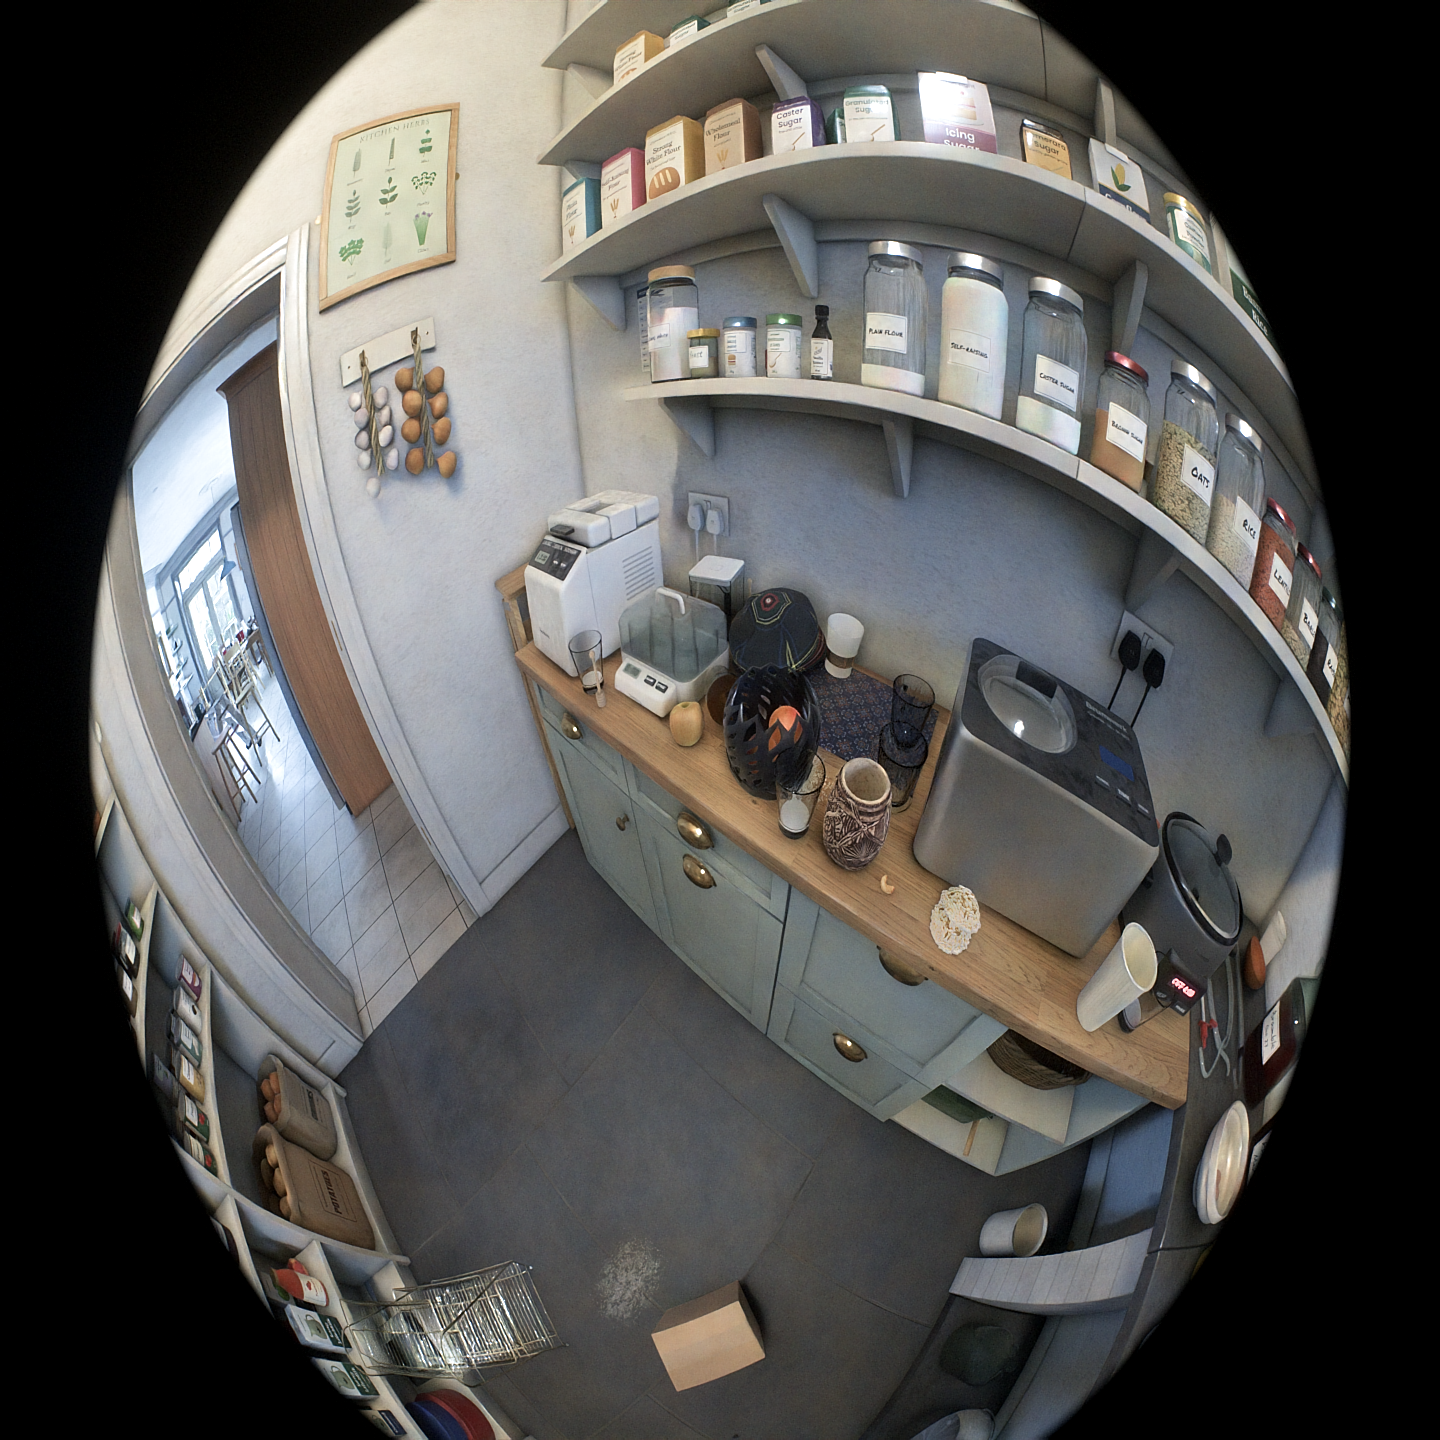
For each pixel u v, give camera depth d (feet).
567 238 2.118
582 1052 3.855
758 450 2.907
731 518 3.376
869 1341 1.594
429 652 3.502
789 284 2.087
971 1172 2.566
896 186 1.036
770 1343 1.762
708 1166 3.085
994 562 2.100
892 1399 0.969
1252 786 0.792
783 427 2.684
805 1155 3.101
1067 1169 2.064
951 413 1.292
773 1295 2.132
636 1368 1.533
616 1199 2.809
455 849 4.305
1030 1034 1.286
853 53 0.648
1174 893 0.941
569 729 3.345
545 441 3.860
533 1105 3.375
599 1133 3.267
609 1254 2.401
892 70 0.683
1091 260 0.671
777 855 2.045
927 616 2.598
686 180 1.511
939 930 1.638
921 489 2.244
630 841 3.659
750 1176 3.001
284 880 4.665
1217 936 0.627
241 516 2.493
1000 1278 1.267
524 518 4.001
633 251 2.170
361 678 2.849
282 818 5.756
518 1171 2.842
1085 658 1.843
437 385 2.436
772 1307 2.042
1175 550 0.854
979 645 1.902
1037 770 1.288
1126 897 1.067
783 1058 3.817
